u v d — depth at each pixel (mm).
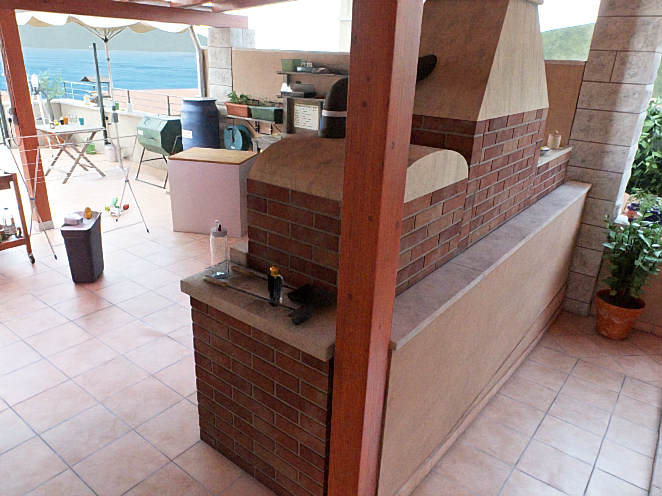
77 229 3793
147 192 6548
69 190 6489
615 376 3558
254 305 1943
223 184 4922
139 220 5486
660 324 4113
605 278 4279
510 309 2967
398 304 1957
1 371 2890
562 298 4431
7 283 3939
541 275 3451
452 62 2406
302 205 1981
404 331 1766
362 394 1664
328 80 5415
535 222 3032
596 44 3790
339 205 1865
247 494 2158
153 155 7852
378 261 1485
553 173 3691
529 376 3421
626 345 3975
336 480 1876
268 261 2205
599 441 2787
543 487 2383
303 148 2109
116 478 2210
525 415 2957
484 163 2463
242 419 2174
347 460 1805
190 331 3380
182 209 5109
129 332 3338
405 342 1750
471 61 2355
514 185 2977
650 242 3568
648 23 3567
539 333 3941
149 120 6770
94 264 3969
